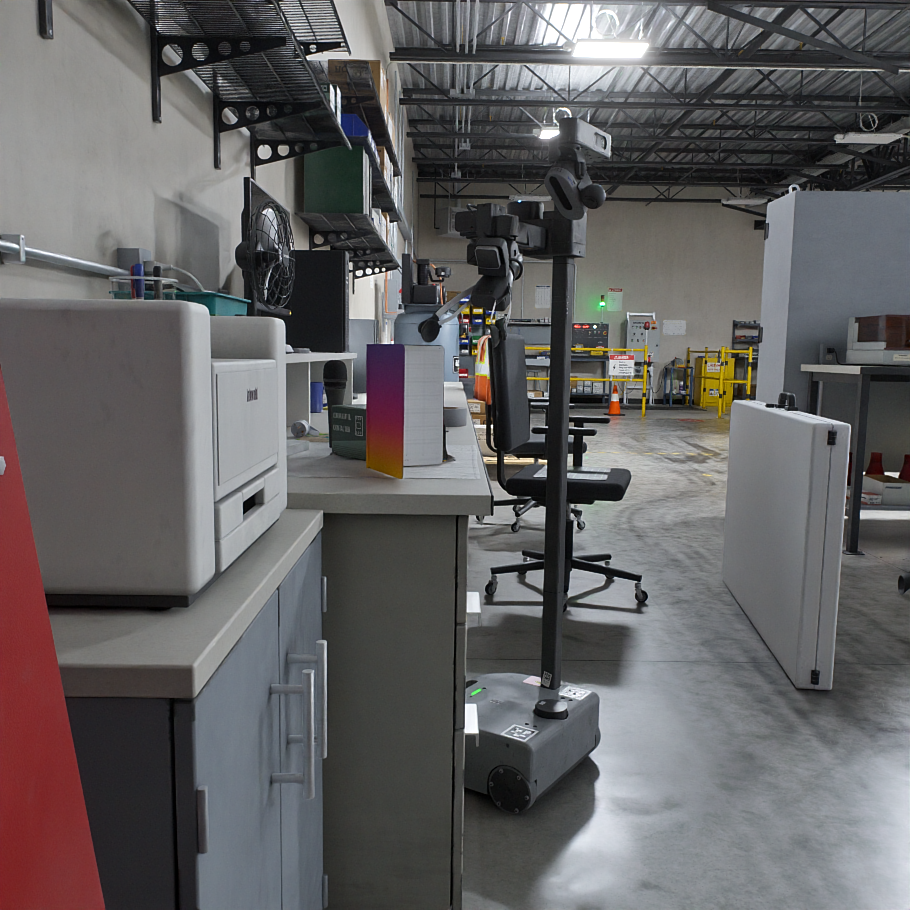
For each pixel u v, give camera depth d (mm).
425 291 7669
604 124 11584
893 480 4513
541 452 4561
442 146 13721
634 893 1525
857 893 1534
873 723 2248
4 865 282
